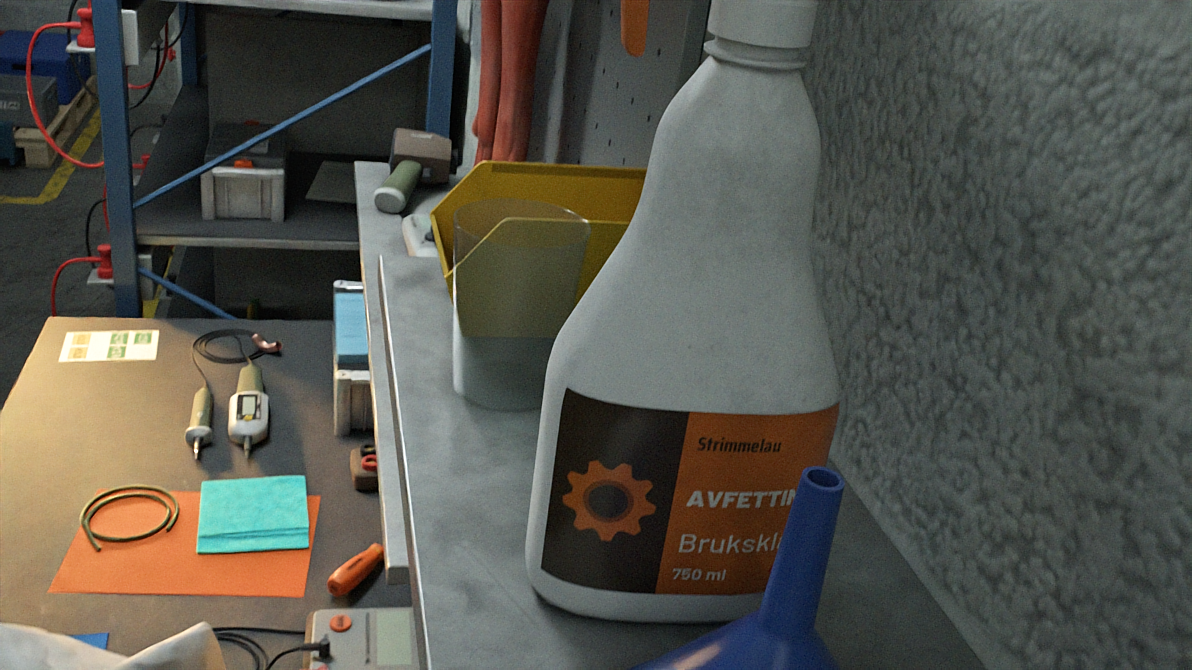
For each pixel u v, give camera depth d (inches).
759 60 13.38
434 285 27.07
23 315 145.36
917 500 18.67
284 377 70.24
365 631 46.52
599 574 16.08
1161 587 13.28
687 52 29.27
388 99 96.80
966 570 17.25
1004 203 16.40
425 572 17.13
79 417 63.33
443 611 16.37
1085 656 14.57
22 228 170.99
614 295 14.77
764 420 15.06
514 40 40.20
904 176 19.21
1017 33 16.14
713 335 14.62
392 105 97.12
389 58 95.16
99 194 187.71
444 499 18.95
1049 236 15.38
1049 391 15.35
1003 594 16.32
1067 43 15.06
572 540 15.92
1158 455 13.35
